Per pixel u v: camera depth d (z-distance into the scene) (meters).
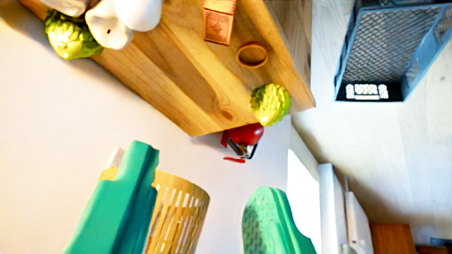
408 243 3.733
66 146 0.538
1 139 0.461
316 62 1.610
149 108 0.734
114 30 0.451
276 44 0.500
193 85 0.636
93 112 0.596
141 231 0.067
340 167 2.717
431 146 2.184
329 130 2.190
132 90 0.691
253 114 0.700
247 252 0.109
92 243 0.059
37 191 0.488
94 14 0.423
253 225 0.114
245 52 0.527
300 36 0.662
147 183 0.080
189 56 0.558
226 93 0.642
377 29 1.386
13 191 0.462
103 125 0.611
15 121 0.480
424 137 2.096
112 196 0.070
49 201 0.500
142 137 0.696
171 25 0.501
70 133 0.549
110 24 0.441
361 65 1.578
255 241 0.108
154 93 0.686
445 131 2.003
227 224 0.956
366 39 1.440
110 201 0.068
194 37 0.515
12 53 0.497
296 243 0.092
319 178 2.642
